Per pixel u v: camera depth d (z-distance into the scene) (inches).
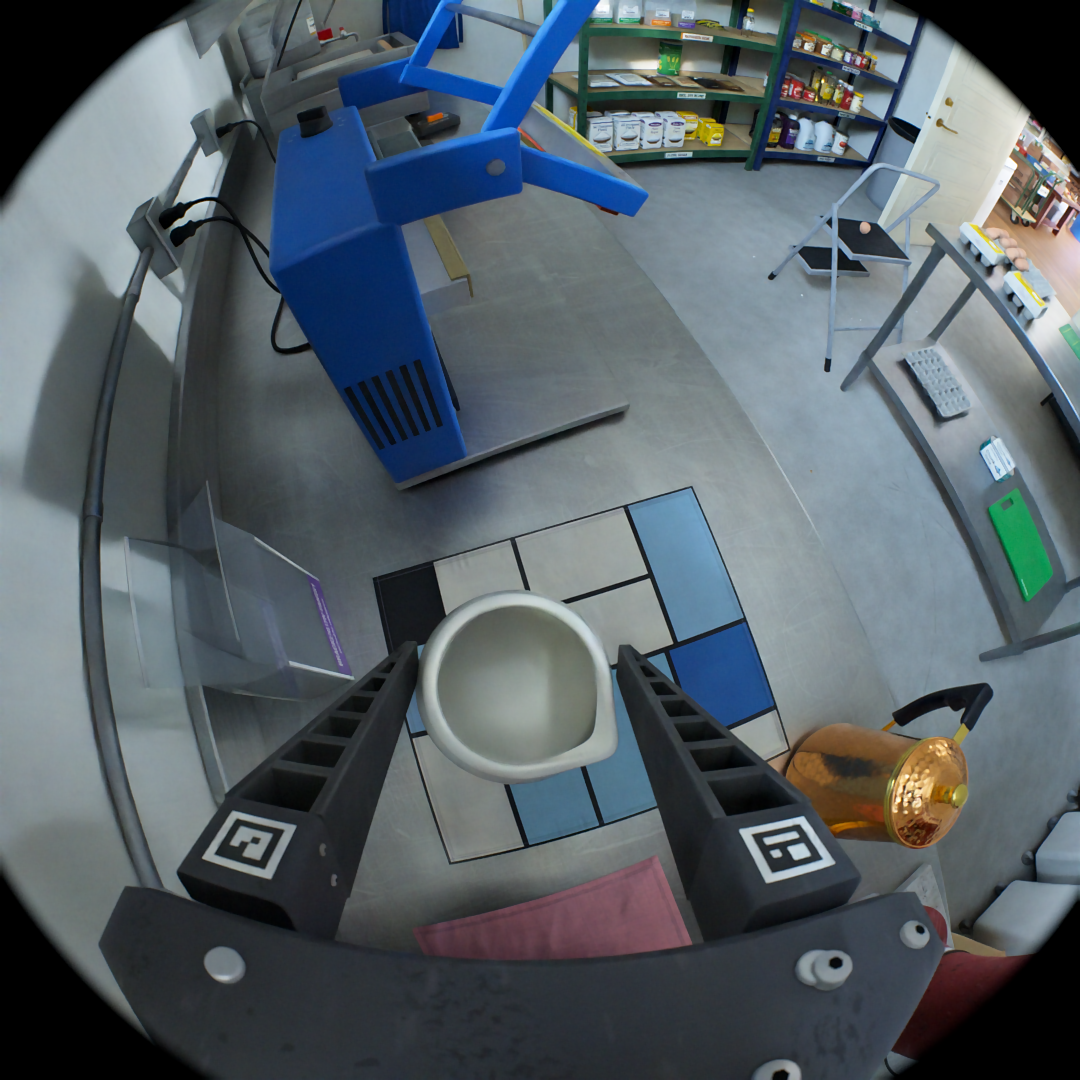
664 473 21.90
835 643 19.06
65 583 9.96
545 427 21.77
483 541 20.90
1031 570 45.38
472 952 14.82
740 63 72.49
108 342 14.28
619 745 17.93
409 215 9.84
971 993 6.02
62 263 10.26
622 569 20.36
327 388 23.96
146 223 15.80
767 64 72.52
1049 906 22.32
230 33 29.84
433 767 17.68
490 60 63.91
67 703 8.45
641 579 20.20
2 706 5.79
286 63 33.98
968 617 53.47
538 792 17.34
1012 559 46.06
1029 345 29.78
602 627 19.55
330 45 43.25
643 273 26.59
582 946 14.93
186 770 12.82
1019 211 97.51
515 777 5.47
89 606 10.39
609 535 20.87
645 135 78.33
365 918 15.25
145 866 7.91
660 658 19.07
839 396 65.97
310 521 21.34
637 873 16.07
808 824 2.75
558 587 20.14
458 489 21.75
